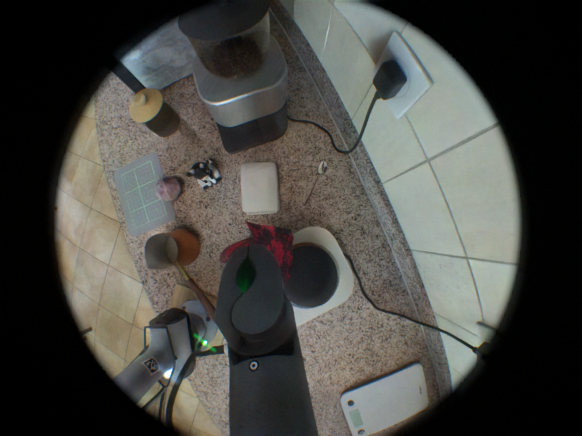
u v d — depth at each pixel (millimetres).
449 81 180
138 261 462
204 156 471
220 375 453
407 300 460
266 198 440
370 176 425
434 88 205
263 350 156
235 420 121
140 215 463
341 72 371
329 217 466
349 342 456
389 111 299
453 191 247
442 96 200
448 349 390
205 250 463
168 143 472
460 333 331
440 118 218
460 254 275
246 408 122
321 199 468
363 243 464
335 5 273
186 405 1319
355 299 460
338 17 289
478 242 234
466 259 266
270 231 348
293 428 112
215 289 460
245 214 466
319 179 469
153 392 1321
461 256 277
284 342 161
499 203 185
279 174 470
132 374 222
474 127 179
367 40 263
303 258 396
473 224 233
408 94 237
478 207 216
